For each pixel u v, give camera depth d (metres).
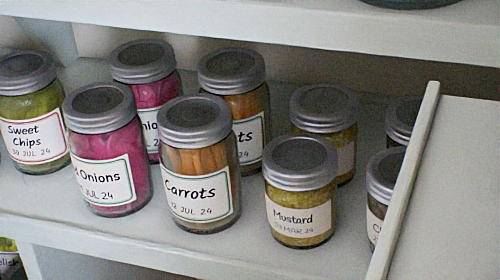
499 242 0.395
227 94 0.809
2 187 0.890
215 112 0.756
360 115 0.961
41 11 0.641
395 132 0.772
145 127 0.869
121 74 0.840
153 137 0.878
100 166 0.785
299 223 0.746
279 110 0.983
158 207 0.842
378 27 0.546
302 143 0.758
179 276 1.277
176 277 1.265
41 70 0.842
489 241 0.396
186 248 0.786
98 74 1.090
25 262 0.876
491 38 0.522
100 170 0.788
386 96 0.993
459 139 0.469
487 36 0.522
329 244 0.776
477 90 0.953
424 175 0.443
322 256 0.763
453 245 0.395
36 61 0.866
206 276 0.770
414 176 0.438
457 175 0.441
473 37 0.526
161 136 0.750
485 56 0.531
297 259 0.762
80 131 0.768
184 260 0.767
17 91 0.836
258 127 0.840
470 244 0.395
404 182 0.423
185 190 0.763
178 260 0.770
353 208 0.819
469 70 0.941
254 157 0.860
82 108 0.778
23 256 0.870
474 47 0.530
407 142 0.766
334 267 0.749
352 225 0.797
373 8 0.577
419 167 0.450
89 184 0.805
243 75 0.805
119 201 0.815
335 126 0.793
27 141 0.869
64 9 0.631
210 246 0.786
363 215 0.808
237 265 0.745
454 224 0.408
